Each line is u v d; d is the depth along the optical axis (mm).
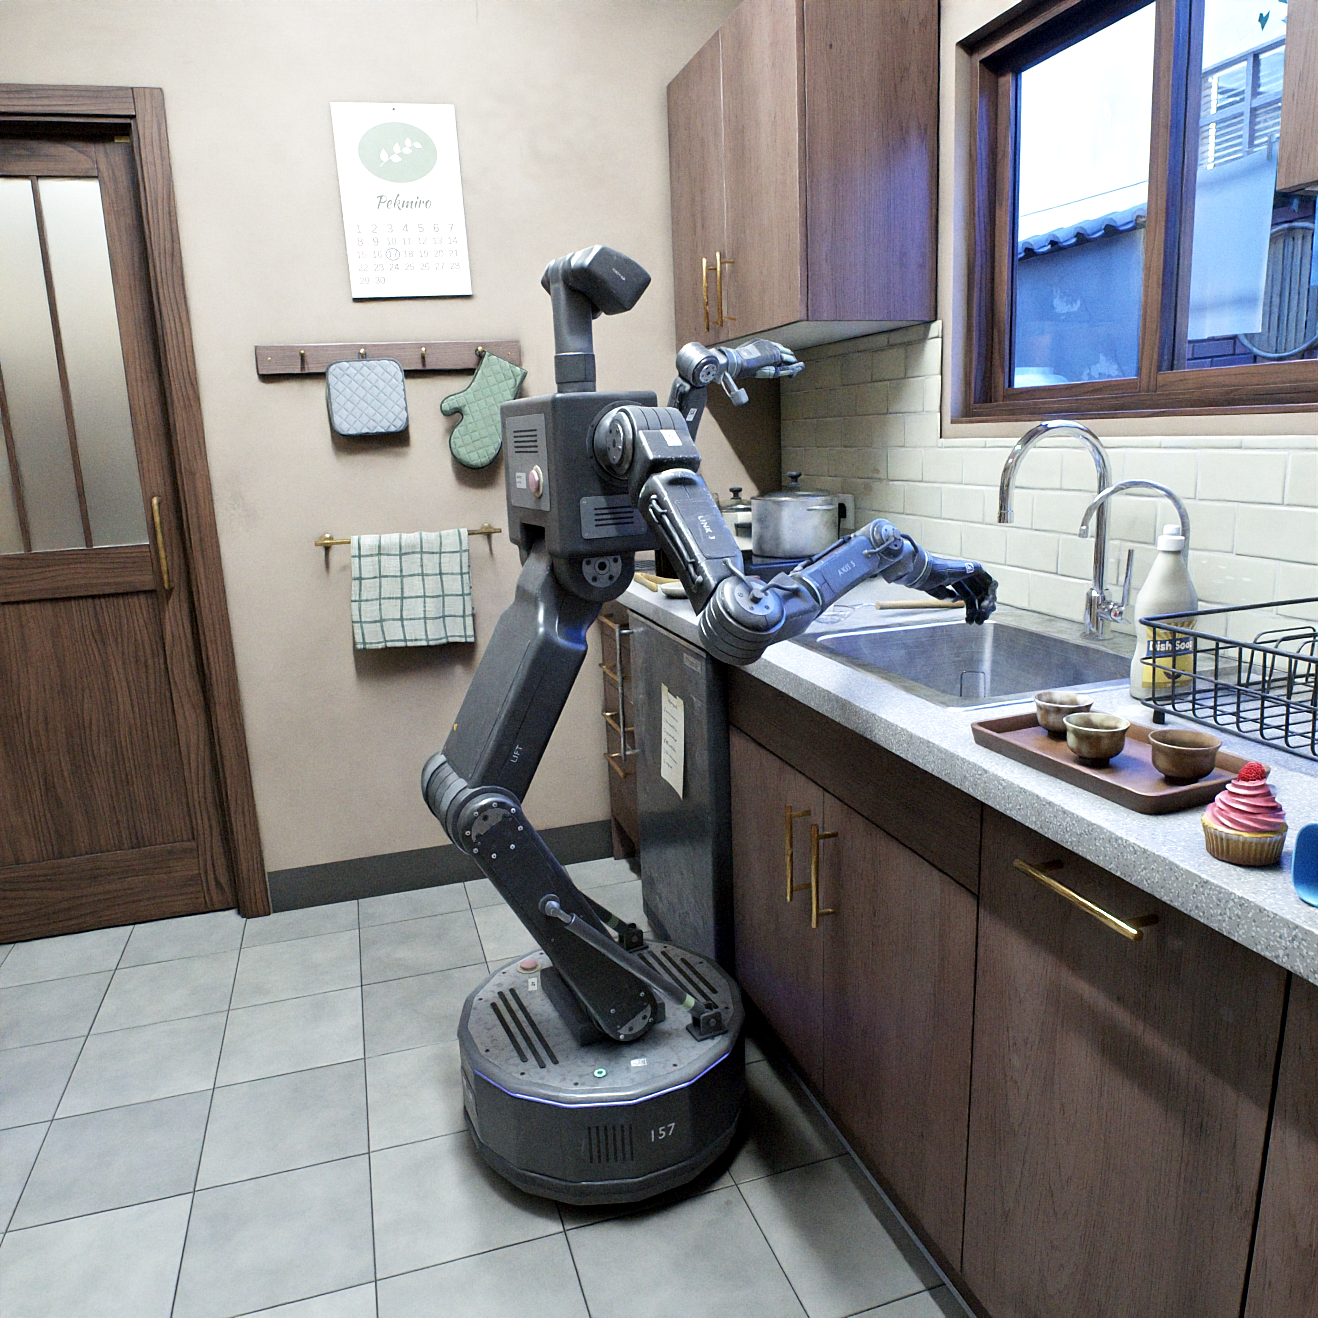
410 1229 1585
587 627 1557
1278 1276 784
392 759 2726
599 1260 1510
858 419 2433
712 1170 1690
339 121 2365
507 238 2545
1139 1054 918
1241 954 794
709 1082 1607
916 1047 1326
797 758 1606
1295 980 747
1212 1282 854
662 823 2272
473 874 2864
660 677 2164
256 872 2661
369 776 2716
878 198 1992
